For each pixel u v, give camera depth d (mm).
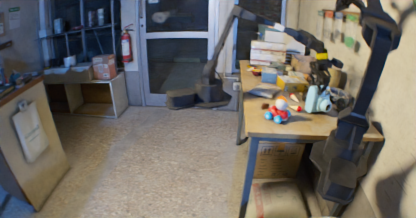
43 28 2231
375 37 337
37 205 1113
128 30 2261
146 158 1817
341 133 570
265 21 760
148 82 2576
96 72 2202
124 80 2524
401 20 573
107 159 1761
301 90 1125
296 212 1227
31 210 1099
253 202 1316
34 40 2108
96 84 2574
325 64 785
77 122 2304
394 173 646
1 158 843
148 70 2518
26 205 1121
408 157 571
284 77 1172
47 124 1305
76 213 1199
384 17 356
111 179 1551
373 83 417
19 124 967
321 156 625
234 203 1423
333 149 570
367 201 808
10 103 903
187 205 1395
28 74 1103
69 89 2349
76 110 2498
